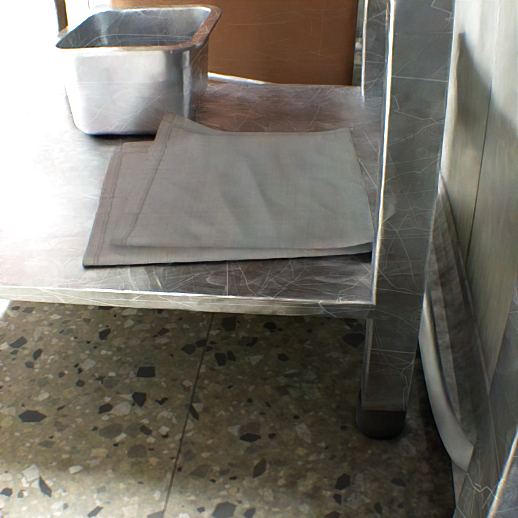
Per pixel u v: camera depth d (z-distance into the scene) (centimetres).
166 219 55.4
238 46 97.9
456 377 58.7
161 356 62.8
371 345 48.8
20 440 54.3
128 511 48.7
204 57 73.2
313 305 47.3
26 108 114.9
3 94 121.7
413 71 37.4
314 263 50.7
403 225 43.1
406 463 51.8
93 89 66.4
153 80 65.2
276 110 74.6
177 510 48.8
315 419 56.0
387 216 42.8
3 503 48.9
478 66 61.8
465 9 67.8
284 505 49.0
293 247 51.7
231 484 50.7
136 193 59.1
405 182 41.4
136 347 63.8
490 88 56.8
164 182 60.6
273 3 93.5
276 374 60.5
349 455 52.7
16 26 163.5
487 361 55.2
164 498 49.7
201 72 72.5
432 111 38.6
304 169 62.0
